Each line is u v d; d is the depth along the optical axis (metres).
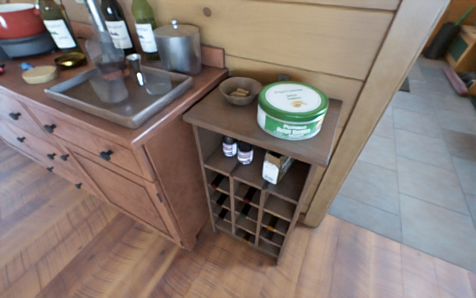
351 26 0.570
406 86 2.503
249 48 0.741
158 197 0.704
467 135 1.869
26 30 0.841
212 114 0.638
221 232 1.214
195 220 1.030
